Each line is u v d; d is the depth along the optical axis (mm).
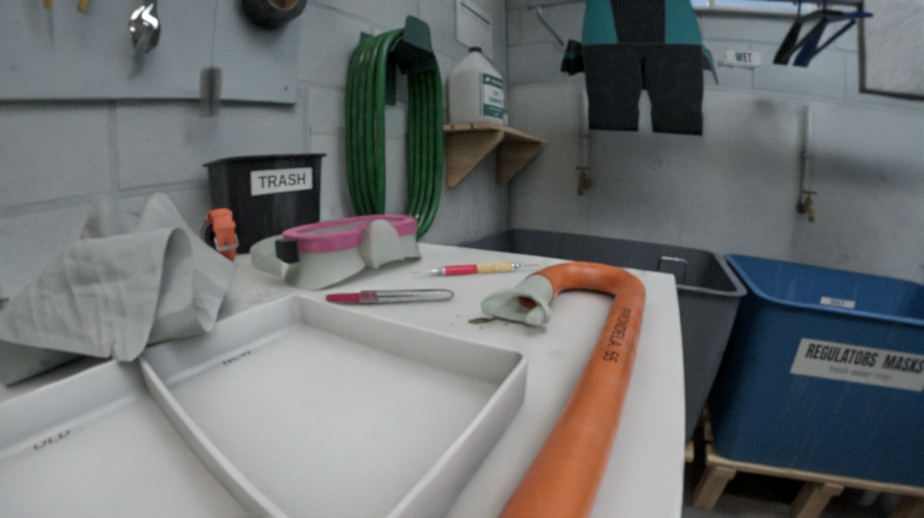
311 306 228
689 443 881
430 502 88
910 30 431
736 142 1072
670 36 841
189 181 498
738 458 754
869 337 508
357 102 738
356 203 819
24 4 200
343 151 798
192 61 435
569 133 1435
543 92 1445
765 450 704
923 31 410
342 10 696
